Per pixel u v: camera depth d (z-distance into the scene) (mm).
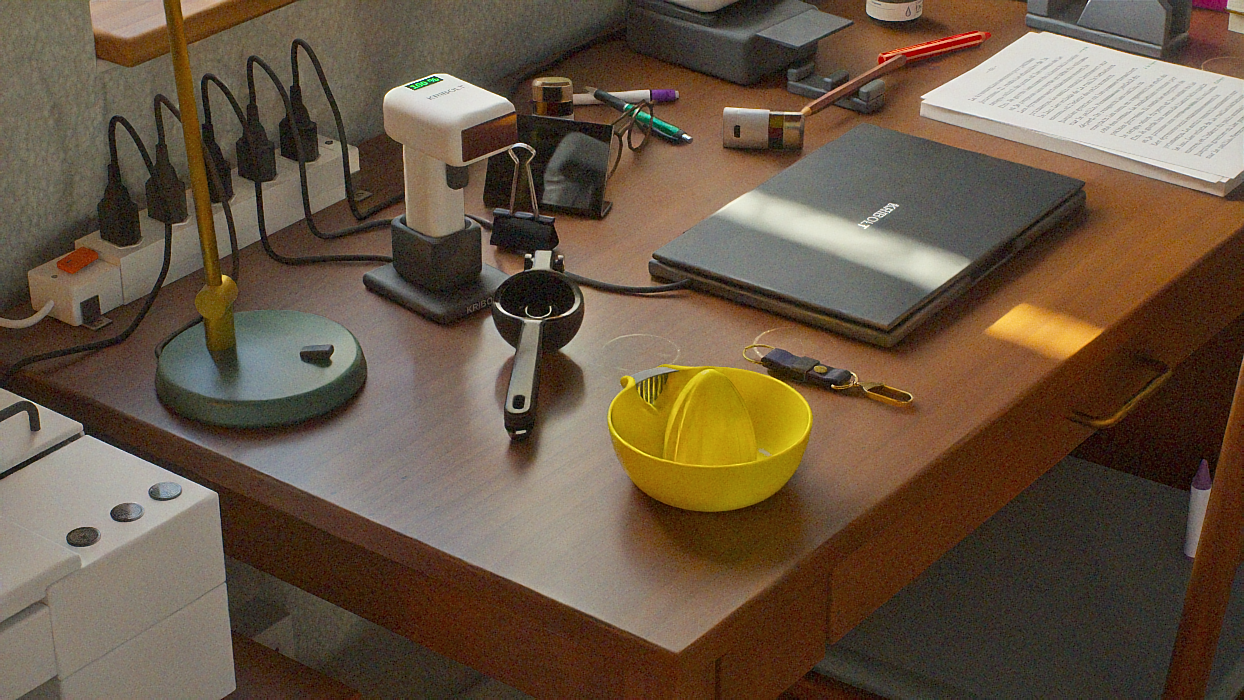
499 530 1736
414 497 1774
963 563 2199
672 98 2380
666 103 2382
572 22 2539
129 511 1676
